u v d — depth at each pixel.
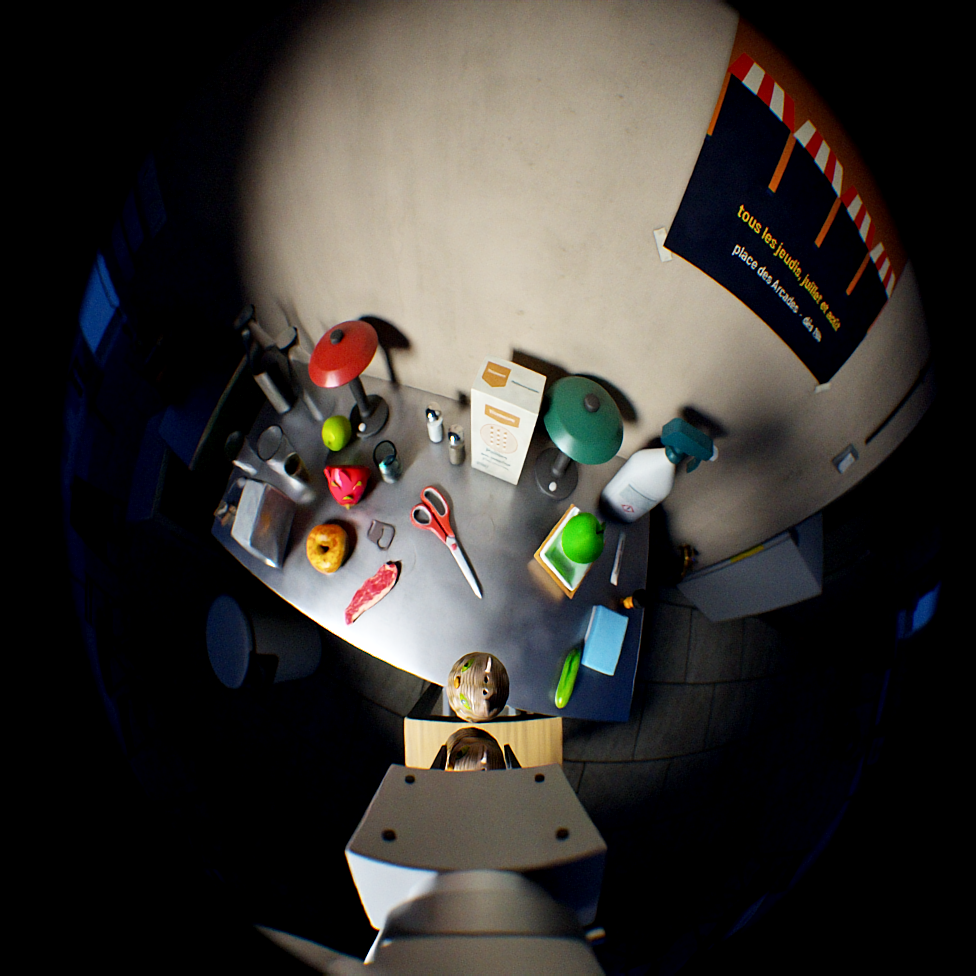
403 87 0.164
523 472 0.598
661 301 0.329
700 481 0.614
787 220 0.141
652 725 1.133
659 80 0.109
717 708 1.154
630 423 0.547
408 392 0.643
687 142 0.153
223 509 0.446
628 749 1.082
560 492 0.576
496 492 0.575
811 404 0.301
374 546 0.505
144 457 0.473
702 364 0.377
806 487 0.453
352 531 0.509
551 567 0.482
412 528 0.528
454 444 0.524
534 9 0.076
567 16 0.077
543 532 0.555
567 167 0.233
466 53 0.131
